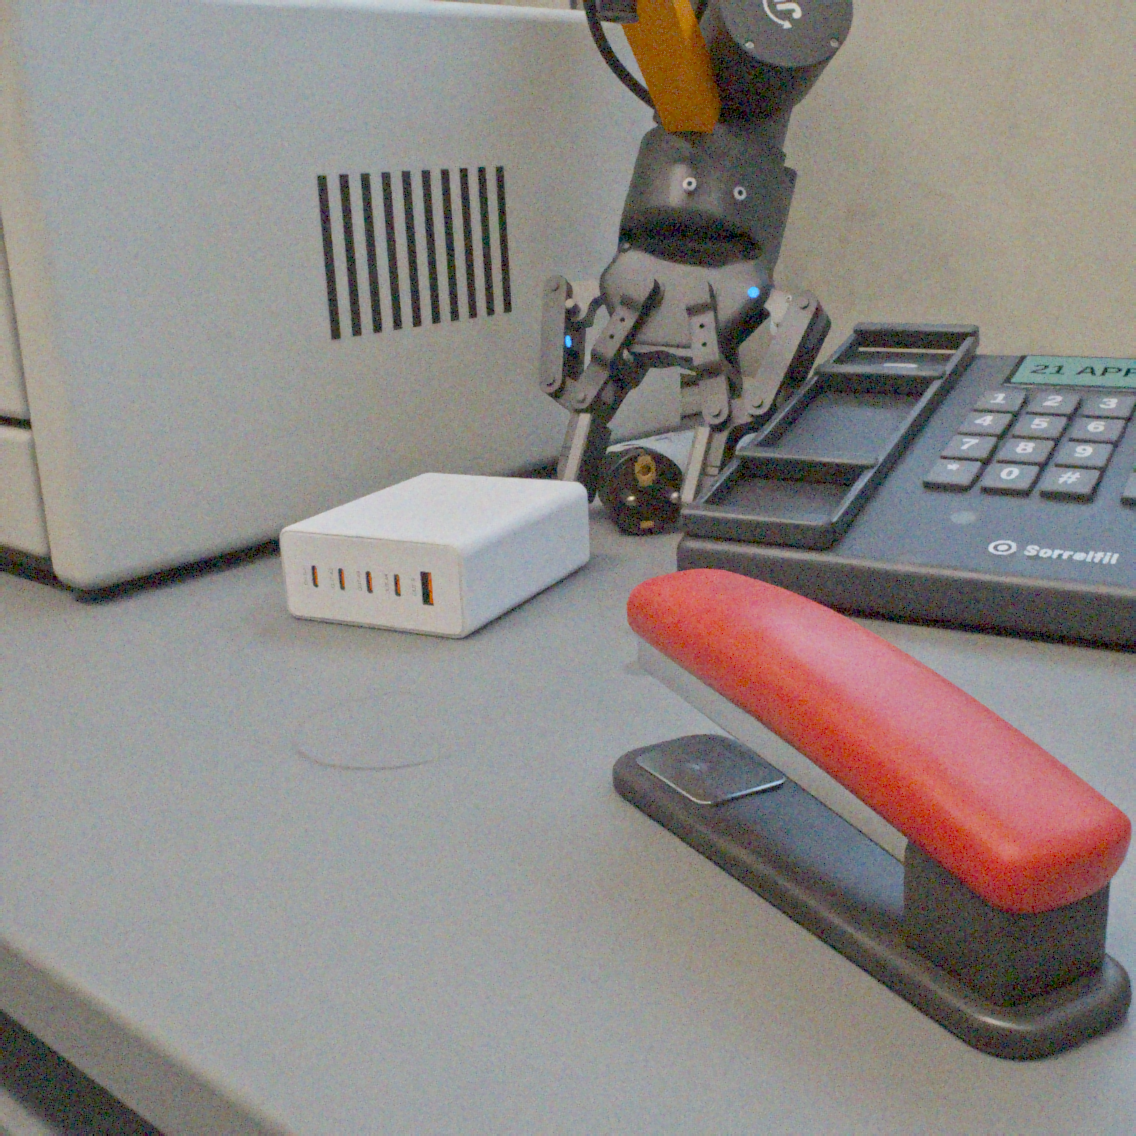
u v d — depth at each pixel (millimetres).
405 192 631
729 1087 246
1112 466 508
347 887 323
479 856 335
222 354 573
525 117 680
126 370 541
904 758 263
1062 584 448
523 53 672
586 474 638
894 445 539
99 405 535
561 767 383
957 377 599
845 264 974
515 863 331
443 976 285
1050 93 850
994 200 891
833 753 277
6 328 536
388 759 394
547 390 647
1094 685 420
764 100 604
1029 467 511
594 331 741
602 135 723
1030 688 421
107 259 528
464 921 306
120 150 525
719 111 618
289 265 591
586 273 729
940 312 935
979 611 464
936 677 289
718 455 608
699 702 336
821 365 612
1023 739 270
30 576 601
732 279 621
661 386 790
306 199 592
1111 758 370
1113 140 832
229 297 571
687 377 950
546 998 276
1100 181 843
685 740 376
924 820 256
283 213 584
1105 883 252
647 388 781
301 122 584
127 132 526
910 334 632
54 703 449
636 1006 272
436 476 586
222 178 560
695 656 317
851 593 487
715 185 611
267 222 579
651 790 348
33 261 511
